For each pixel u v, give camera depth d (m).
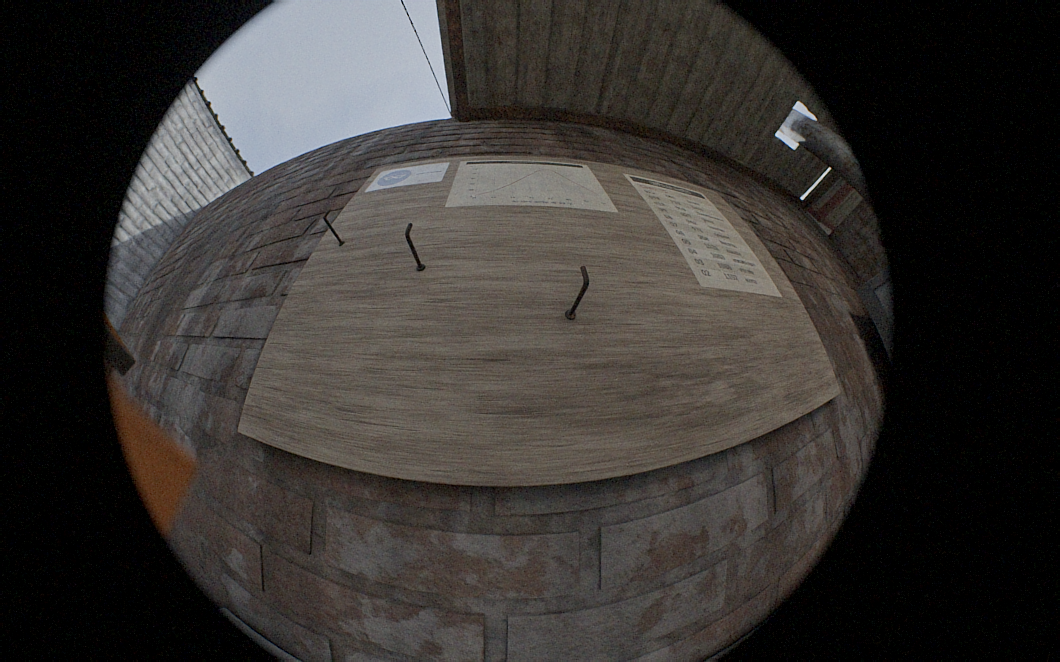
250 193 0.678
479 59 0.604
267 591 0.093
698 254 0.309
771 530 0.114
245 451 0.179
